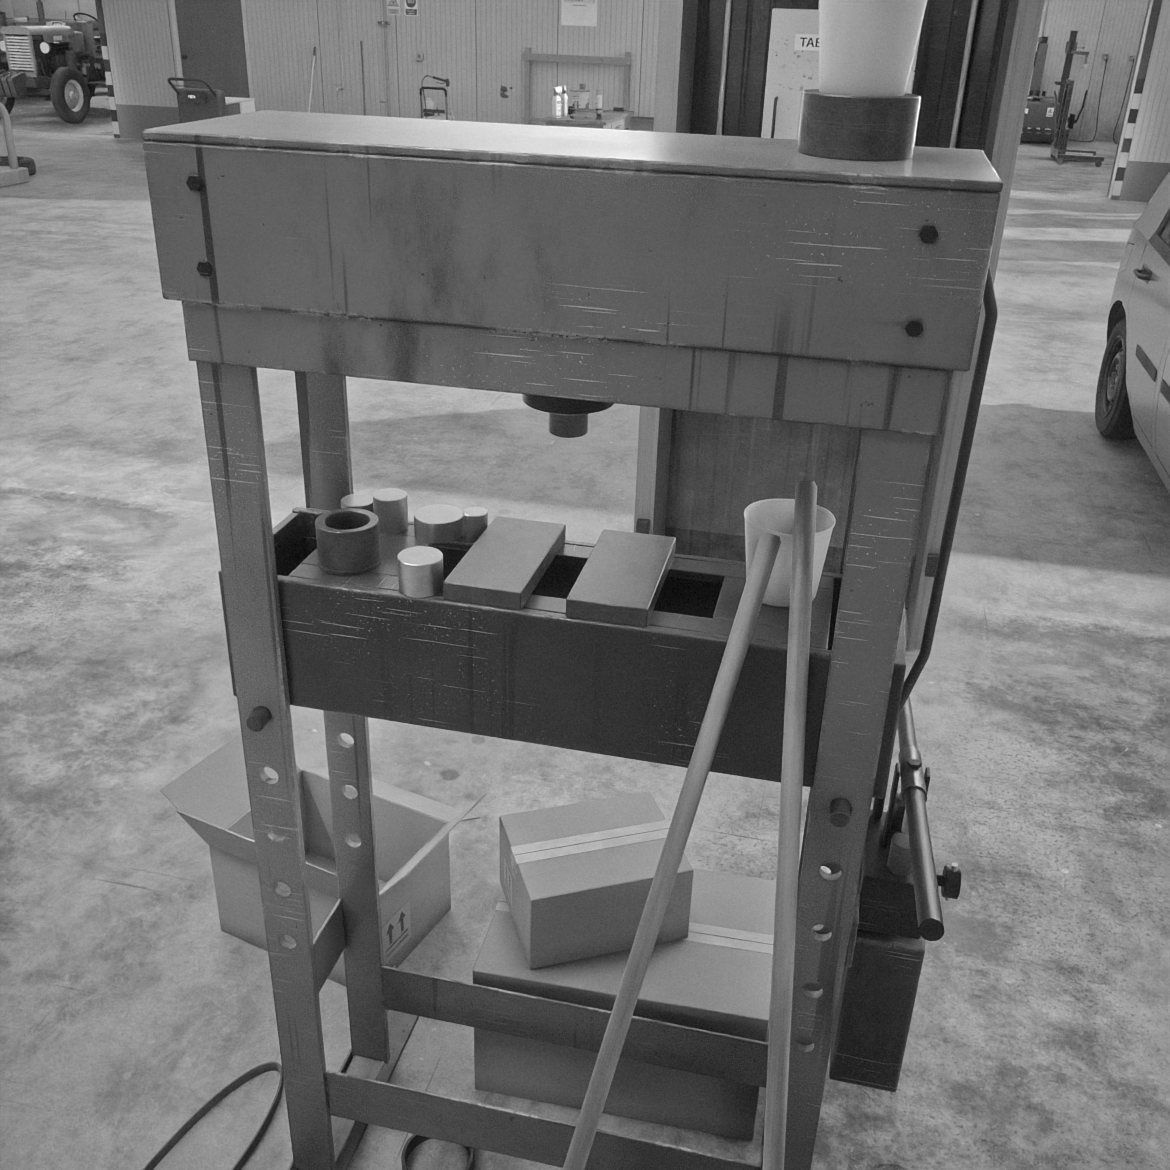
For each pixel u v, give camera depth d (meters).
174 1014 2.331
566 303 1.215
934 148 1.317
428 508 1.623
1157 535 4.640
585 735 1.476
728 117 3.463
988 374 6.626
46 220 9.975
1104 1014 2.405
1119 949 2.574
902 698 1.547
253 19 14.362
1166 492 5.063
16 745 3.132
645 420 3.634
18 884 2.652
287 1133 2.097
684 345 1.207
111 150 14.250
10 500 4.601
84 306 7.380
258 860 1.680
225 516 1.440
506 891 2.204
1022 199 12.891
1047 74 18.958
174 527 4.420
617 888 2.040
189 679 3.457
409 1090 1.831
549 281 1.209
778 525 1.506
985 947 2.567
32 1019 2.309
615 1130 2.123
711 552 4.074
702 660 1.392
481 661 1.464
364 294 1.261
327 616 1.487
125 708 3.308
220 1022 2.317
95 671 3.481
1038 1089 2.233
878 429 1.204
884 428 1.202
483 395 5.993
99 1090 2.166
